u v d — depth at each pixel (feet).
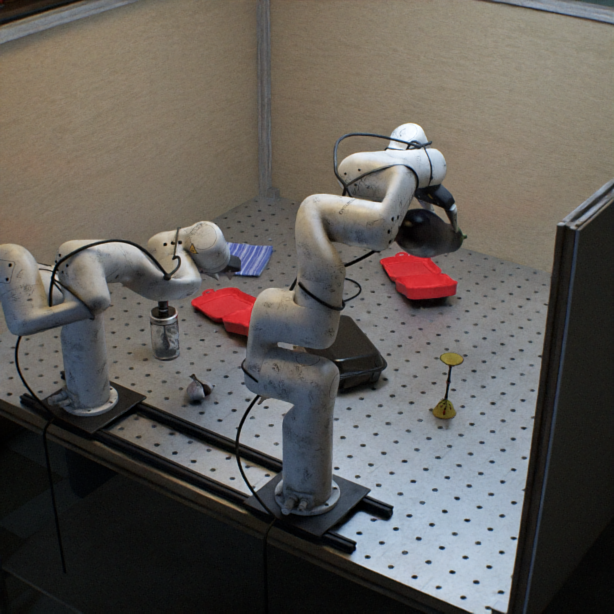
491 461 7.887
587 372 5.913
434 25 10.046
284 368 6.884
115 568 9.953
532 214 10.242
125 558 10.074
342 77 10.843
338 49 10.740
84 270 6.928
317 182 11.523
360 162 7.002
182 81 10.397
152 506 10.737
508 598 6.652
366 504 7.389
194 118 10.694
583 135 9.635
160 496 10.873
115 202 10.121
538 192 10.116
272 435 8.152
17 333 6.894
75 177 9.610
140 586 9.753
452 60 10.086
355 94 10.836
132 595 9.649
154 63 10.012
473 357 9.084
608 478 6.961
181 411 8.413
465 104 10.192
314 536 7.072
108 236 10.172
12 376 8.814
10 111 8.784
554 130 9.779
